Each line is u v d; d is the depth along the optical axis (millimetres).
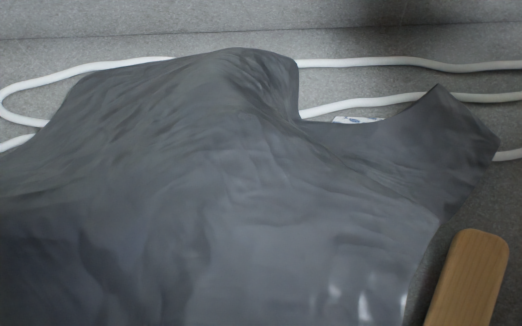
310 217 568
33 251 642
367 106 821
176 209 597
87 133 703
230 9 860
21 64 869
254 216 573
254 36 876
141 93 710
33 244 641
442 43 861
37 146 730
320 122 767
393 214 577
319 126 763
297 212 571
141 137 646
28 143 739
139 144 640
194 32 880
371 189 590
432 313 669
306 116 815
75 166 663
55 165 679
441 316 667
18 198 654
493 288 678
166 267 599
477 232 705
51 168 678
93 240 625
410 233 569
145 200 612
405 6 858
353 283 543
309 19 869
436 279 724
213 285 575
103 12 863
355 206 574
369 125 753
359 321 540
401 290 535
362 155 732
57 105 839
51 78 850
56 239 636
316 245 556
